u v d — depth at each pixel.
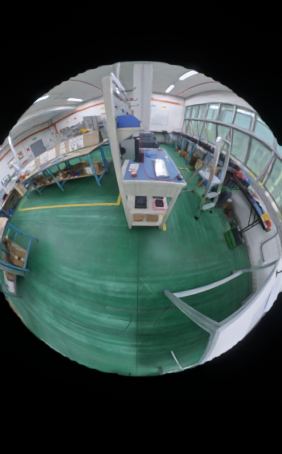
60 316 0.460
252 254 0.814
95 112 2.435
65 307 0.574
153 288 0.836
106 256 1.027
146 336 0.482
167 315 0.643
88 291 0.768
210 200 1.625
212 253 1.028
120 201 1.528
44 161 1.295
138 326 0.570
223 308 0.542
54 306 0.524
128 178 0.552
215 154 0.680
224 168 0.851
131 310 0.688
